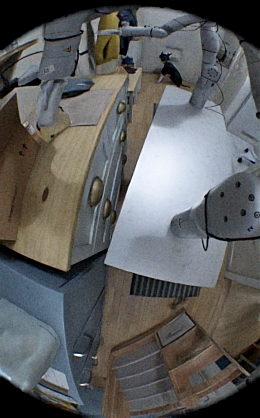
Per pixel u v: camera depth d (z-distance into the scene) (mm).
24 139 214
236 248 940
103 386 595
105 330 883
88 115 307
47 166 277
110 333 877
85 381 227
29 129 261
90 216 409
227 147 499
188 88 1569
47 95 121
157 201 434
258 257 638
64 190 266
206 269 393
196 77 1475
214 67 234
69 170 275
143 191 440
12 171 205
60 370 128
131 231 414
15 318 130
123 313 929
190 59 1036
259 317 800
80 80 326
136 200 433
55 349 131
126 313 930
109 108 321
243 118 974
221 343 795
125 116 641
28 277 196
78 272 363
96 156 339
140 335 875
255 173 754
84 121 302
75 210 260
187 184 449
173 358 522
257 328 767
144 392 241
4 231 197
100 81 365
